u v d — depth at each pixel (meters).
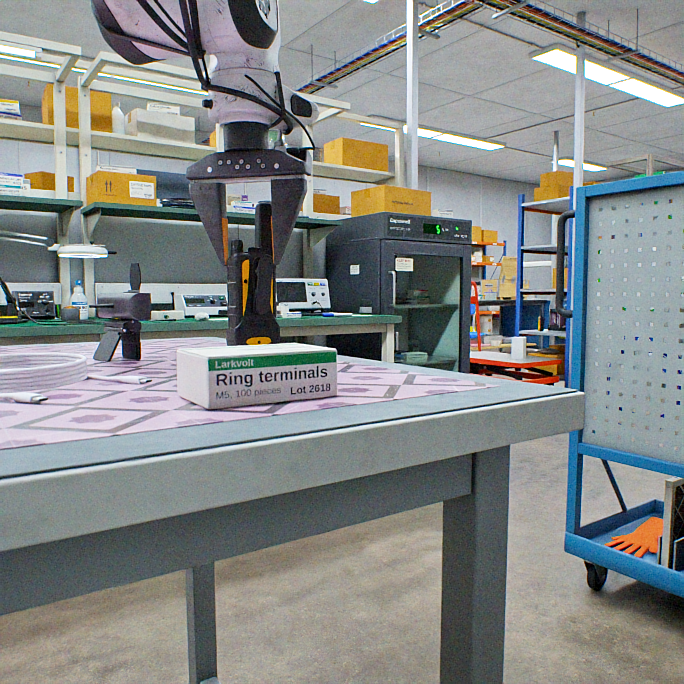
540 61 5.431
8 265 2.491
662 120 7.401
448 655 0.512
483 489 0.481
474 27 4.845
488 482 0.484
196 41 0.608
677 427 1.486
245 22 0.605
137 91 2.679
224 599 1.702
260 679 1.343
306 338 3.274
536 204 5.028
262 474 0.321
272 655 1.435
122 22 0.609
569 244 4.763
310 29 4.885
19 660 1.401
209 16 0.595
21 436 0.322
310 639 1.503
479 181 10.966
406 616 1.612
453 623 0.506
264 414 0.383
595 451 1.654
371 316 2.616
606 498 2.538
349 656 1.431
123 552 0.327
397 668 1.383
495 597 0.499
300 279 2.981
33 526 0.259
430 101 6.750
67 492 0.266
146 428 0.343
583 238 1.654
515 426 0.436
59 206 2.341
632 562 1.566
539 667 1.382
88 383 0.516
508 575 1.846
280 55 5.431
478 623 0.489
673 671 1.356
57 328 1.905
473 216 10.936
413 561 1.948
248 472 0.317
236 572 1.870
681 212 1.453
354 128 7.869
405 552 2.017
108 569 0.323
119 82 6.091
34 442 0.309
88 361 0.686
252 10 0.603
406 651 1.451
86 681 1.328
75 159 7.115
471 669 0.491
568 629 1.540
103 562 0.321
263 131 0.716
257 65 0.685
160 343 0.937
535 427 0.450
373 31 4.929
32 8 4.459
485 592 0.491
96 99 2.757
